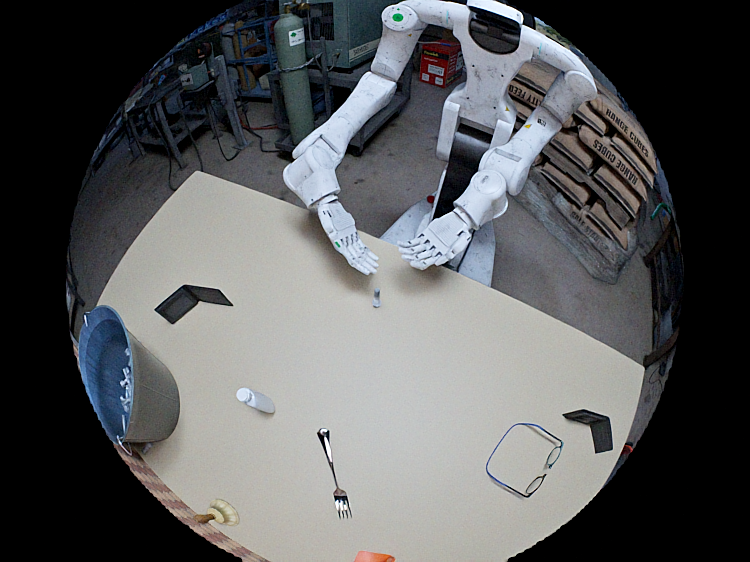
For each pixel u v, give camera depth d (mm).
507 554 350
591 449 489
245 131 2438
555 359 619
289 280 720
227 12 2771
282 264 743
